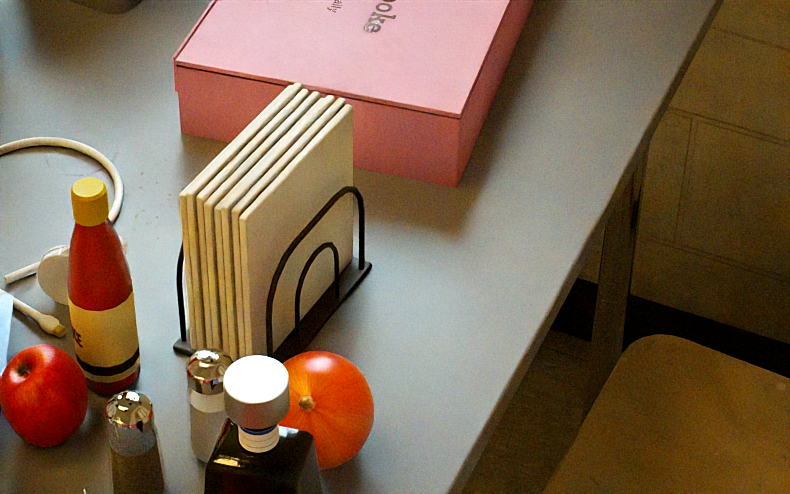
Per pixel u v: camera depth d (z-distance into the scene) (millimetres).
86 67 1550
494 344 1272
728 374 1666
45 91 1519
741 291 2216
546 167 1444
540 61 1571
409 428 1203
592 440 1594
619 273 1885
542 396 2291
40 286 1286
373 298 1310
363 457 1180
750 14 1977
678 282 2255
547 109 1511
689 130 2110
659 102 1524
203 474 1164
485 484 2165
